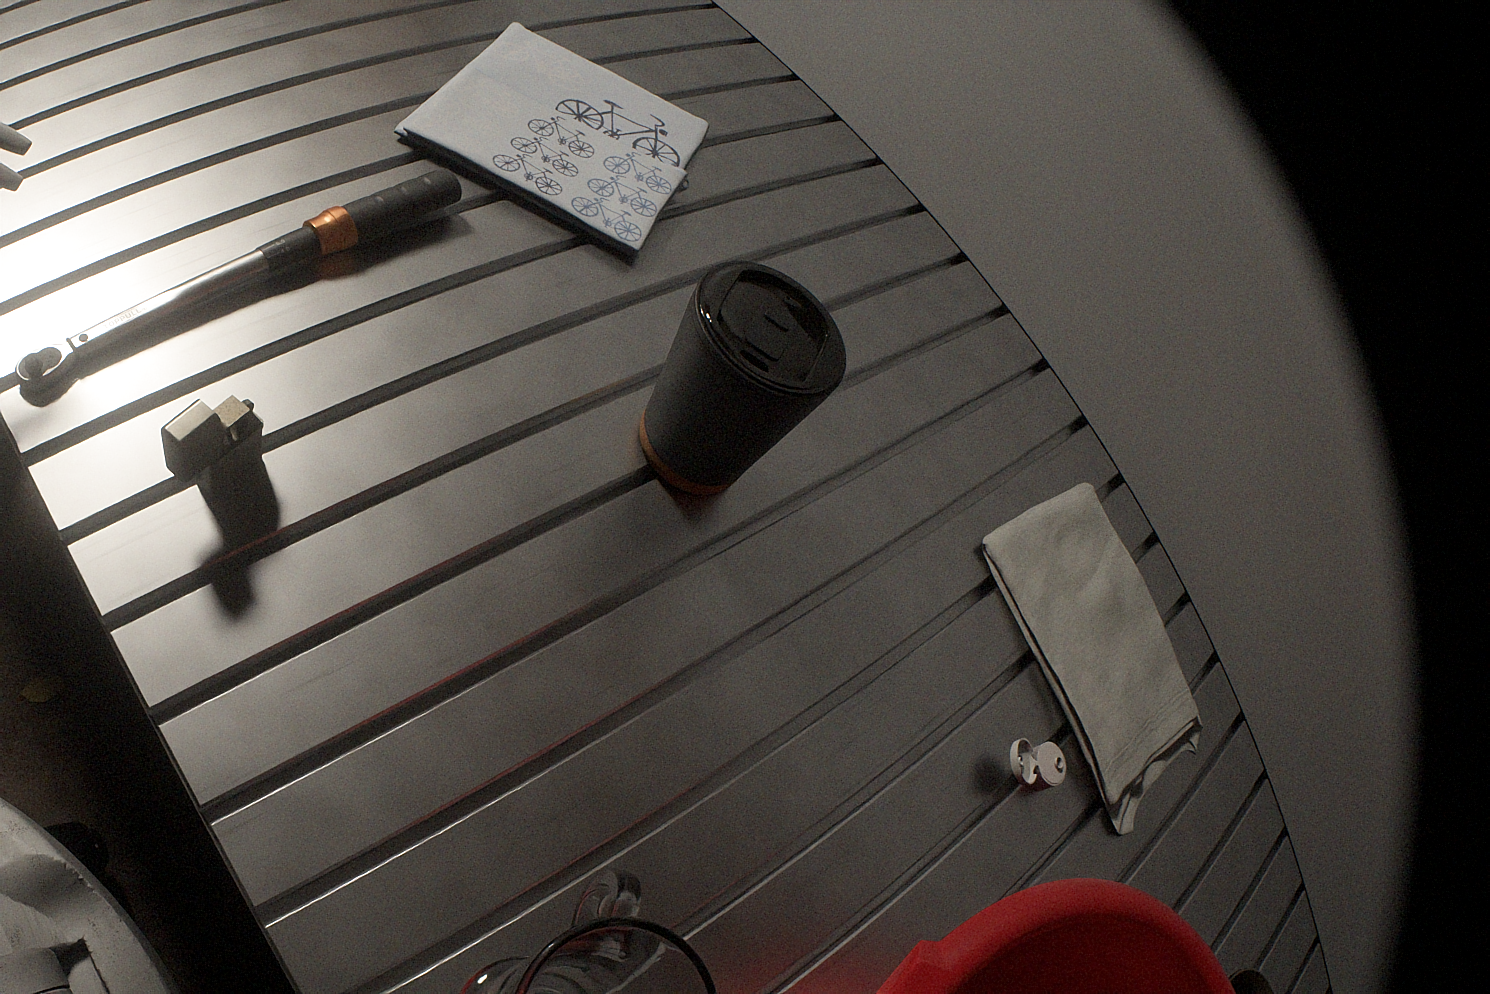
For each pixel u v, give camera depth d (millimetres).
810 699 529
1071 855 507
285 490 553
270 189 617
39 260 596
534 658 531
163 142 629
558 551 548
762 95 679
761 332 445
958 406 597
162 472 555
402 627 533
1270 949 488
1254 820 516
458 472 559
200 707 519
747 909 496
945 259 642
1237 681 538
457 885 498
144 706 527
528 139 623
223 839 501
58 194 613
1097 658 530
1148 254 465
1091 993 426
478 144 614
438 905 495
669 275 609
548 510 555
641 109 646
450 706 522
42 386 561
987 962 353
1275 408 412
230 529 546
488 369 580
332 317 587
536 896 509
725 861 503
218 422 481
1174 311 467
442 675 527
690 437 508
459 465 574
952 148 589
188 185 616
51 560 1332
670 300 603
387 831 504
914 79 580
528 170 608
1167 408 516
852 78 639
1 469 1369
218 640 529
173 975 1193
